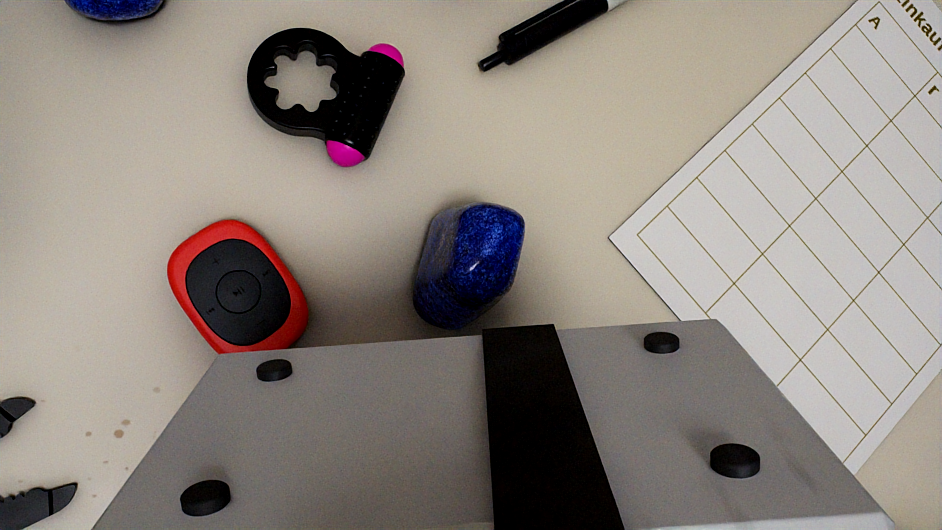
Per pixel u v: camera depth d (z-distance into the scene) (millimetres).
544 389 126
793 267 369
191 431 126
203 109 317
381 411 128
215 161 315
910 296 382
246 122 320
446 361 146
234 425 127
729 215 365
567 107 354
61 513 286
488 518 99
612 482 105
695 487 102
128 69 312
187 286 290
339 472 112
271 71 319
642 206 355
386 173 331
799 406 360
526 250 341
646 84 365
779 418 118
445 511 101
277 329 298
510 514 91
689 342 147
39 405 289
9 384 287
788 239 370
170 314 303
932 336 381
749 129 373
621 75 363
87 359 295
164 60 316
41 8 307
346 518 101
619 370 137
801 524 95
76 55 308
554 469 101
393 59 320
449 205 335
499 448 107
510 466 102
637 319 348
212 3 323
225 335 291
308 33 321
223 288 293
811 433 113
